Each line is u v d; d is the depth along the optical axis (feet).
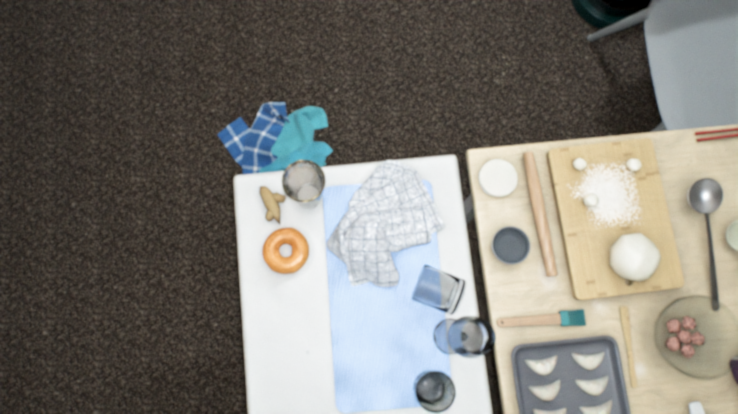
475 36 7.268
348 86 7.114
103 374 6.415
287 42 7.215
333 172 4.461
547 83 7.159
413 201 4.400
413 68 7.172
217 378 6.424
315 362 4.185
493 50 7.234
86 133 6.949
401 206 4.344
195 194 6.824
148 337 6.499
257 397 4.132
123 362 6.443
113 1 7.289
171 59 7.149
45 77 7.079
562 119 7.071
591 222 4.280
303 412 4.117
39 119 6.975
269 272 4.305
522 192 4.384
